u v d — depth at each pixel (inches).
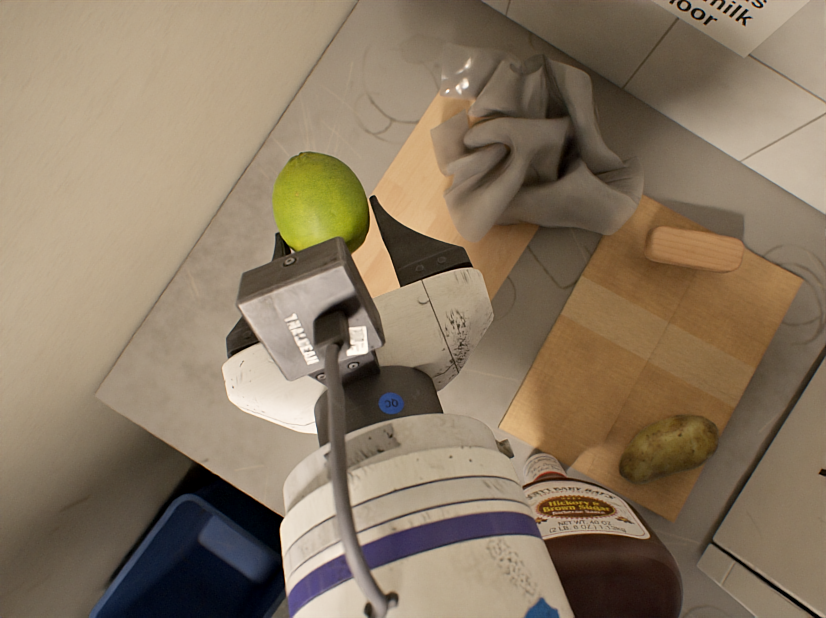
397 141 23.46
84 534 32.55
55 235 15.87
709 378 23.01
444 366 10.21
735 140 22.33
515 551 7.22
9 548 24.93
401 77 23.56
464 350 10.54
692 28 18.40
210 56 17.37
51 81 12.84
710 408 22.97
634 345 23.04
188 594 49.05
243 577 56.05
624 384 22.98
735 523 21.65
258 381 10.44
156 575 48.38
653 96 22.77
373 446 7.82
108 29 13.40
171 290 23.18
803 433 21.19
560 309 23.25
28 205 14.36
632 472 21.39
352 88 23.53
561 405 22.93
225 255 23.24
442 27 23.64
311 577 7.21
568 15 21.29
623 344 23.04
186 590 49.33
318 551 7.29
